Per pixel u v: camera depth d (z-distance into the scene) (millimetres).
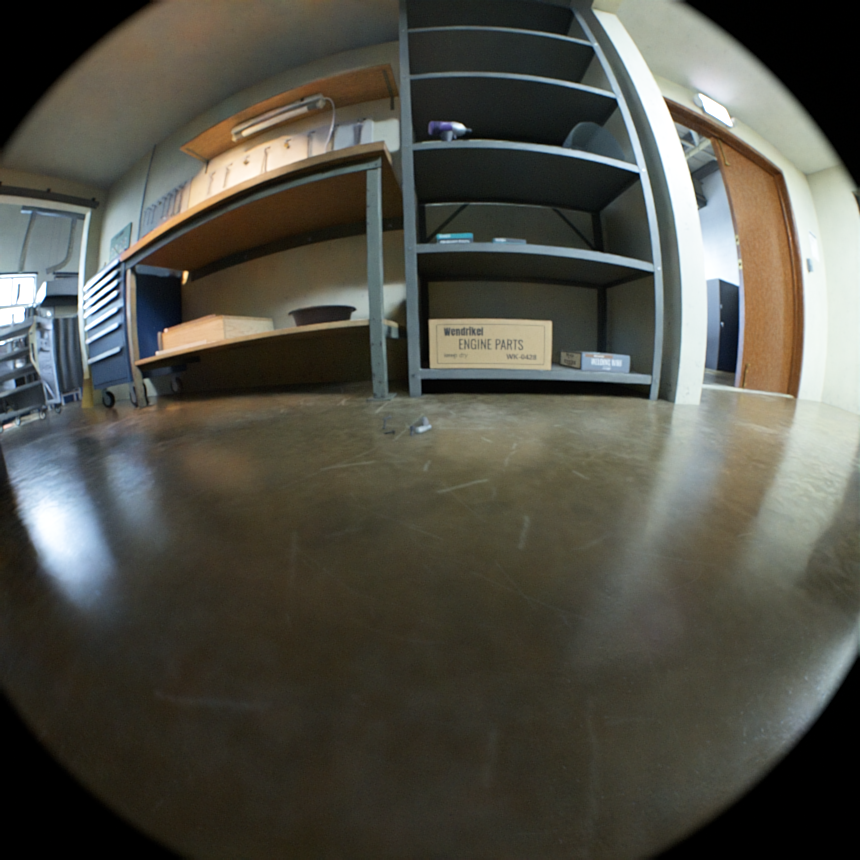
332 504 299
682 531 191
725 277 3420
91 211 1047
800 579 68
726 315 3310
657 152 480
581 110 595
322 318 953
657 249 635
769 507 167
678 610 116
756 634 63
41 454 382
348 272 1247
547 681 102
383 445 480
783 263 752
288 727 78
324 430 577
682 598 124
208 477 353
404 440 502
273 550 218
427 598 174
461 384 1145
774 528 135
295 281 1285
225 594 160
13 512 134
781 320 907
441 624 151
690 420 542
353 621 154
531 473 354
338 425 611
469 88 599
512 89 572
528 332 813
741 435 401
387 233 1170
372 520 270
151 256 903
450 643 137
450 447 461
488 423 588
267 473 374
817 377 821
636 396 861
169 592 146
